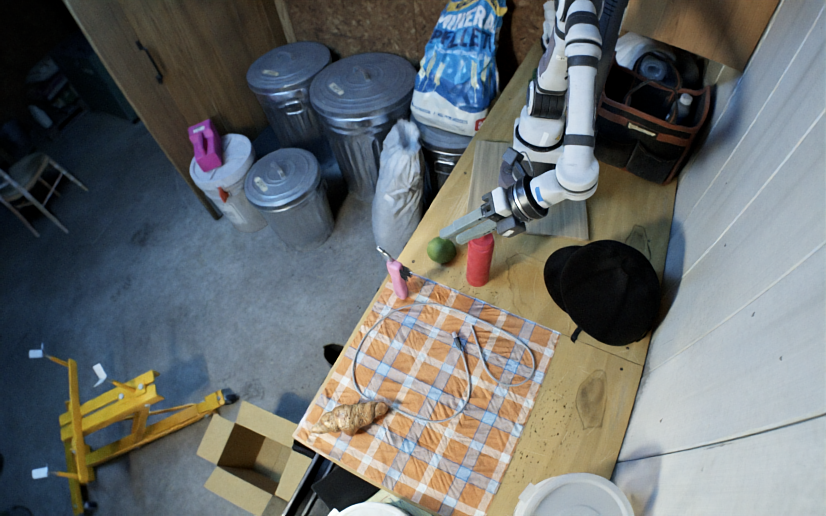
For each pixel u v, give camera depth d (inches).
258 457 61.00
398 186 63.90
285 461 60.77
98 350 71.53
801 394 11.78
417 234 40.10
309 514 30.32
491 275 37.42
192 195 92.30
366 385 32.62
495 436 30.08
